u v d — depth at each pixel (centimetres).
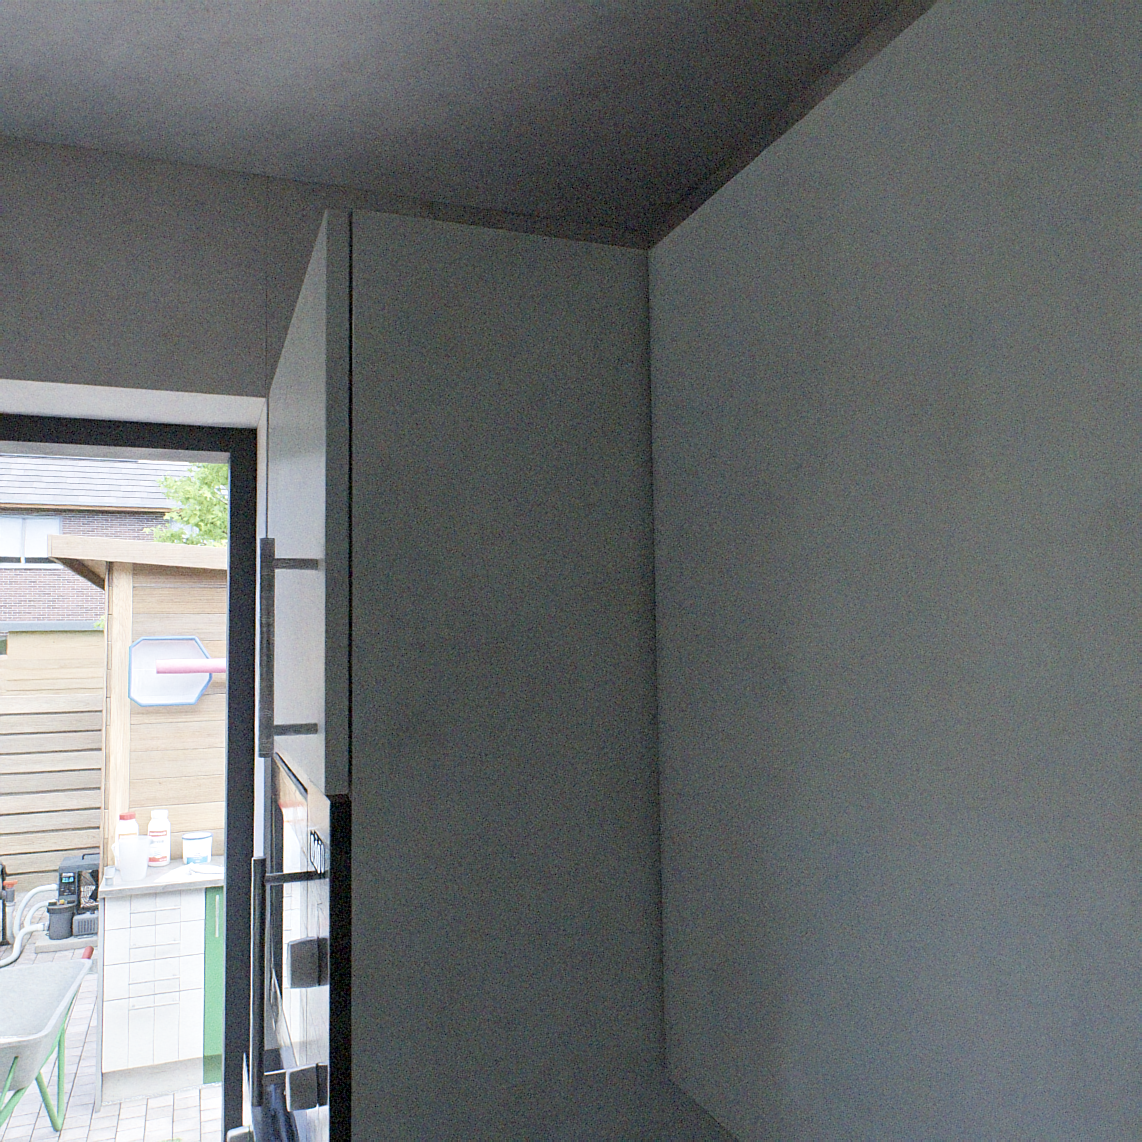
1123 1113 40.6
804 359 62.5
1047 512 44.6
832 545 59.6
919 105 52.8
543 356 80.5
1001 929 46.8
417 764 74.3
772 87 119.9
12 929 600.0
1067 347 43.7
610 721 80.4
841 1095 58.1
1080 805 42.7
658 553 81.8
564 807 78.4
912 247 53.2
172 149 132.6
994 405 47.6
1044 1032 44.4
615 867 79.6
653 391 83.1
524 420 79.5
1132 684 40.5
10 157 128.3
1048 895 44.3
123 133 128.3
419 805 74.1
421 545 75.6
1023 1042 45.5
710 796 73.1
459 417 77.5
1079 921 42.7
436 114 124.9
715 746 72.5
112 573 446.5
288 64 113.6
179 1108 393.6
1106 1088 41.4
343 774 72.4
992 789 47.4
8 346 126.6
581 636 80.0
